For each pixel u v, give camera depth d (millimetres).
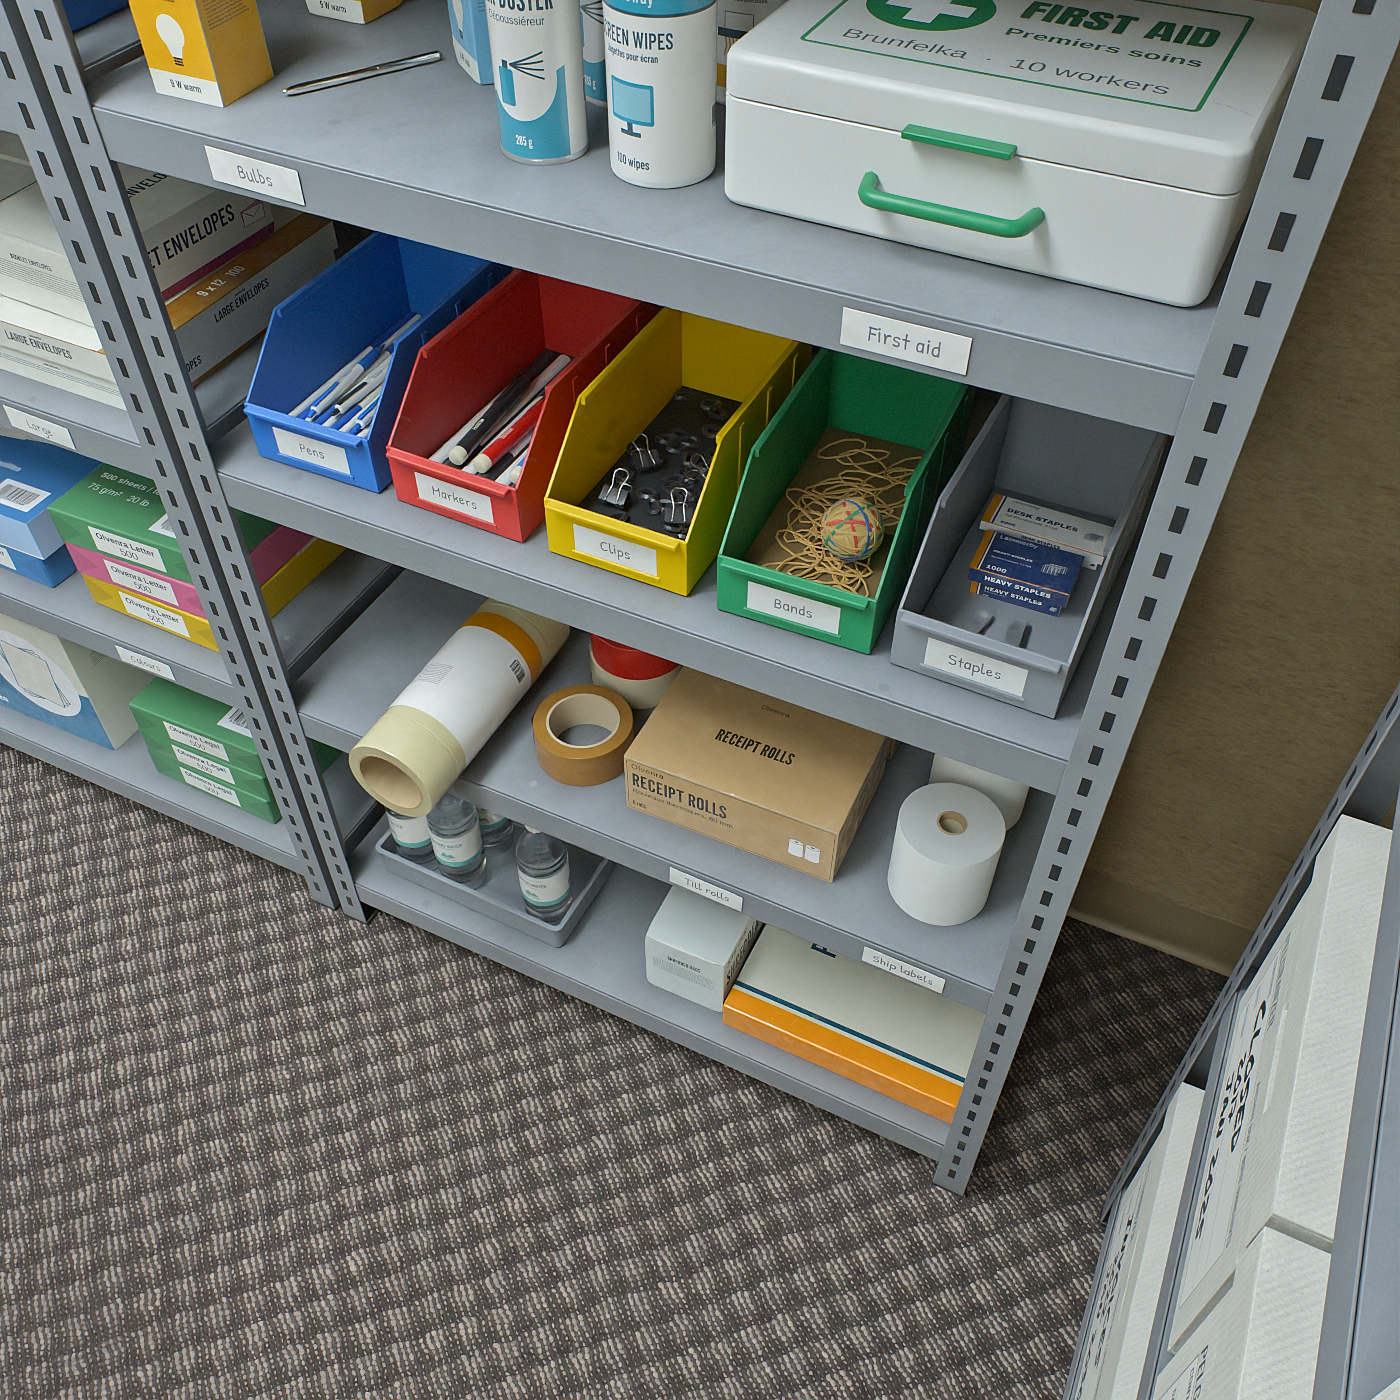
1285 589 1353
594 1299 1487
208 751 1769
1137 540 1185
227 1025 1726
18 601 1642
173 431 1240
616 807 1411
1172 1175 1219
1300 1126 801
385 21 1126
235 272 1379
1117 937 1817
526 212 891
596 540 1134
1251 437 1259
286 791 1657
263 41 1022
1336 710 1425
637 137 891
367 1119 1635
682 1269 1510
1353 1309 568
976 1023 1566
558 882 1627
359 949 1805
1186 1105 1267
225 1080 1672
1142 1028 1721
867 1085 1552
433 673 1408
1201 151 737
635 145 896
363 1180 1582
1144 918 1788
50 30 970
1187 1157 1231
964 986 1270
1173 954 1795
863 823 1396
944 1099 1500
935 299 812
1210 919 1730
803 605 1073
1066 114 761
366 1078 1673
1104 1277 1401
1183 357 765
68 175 1069
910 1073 1522
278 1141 1616
